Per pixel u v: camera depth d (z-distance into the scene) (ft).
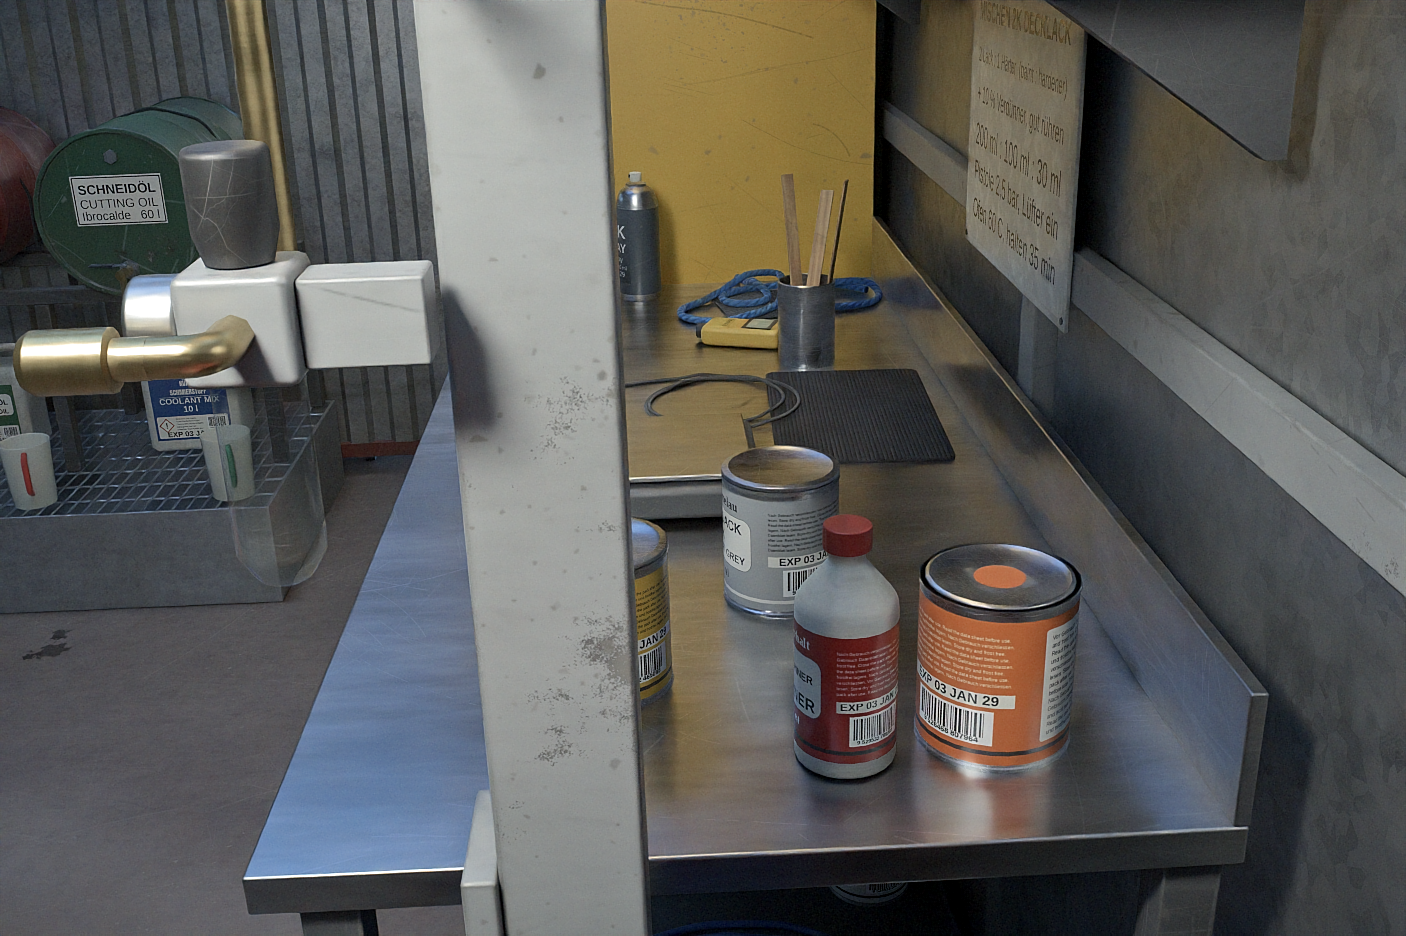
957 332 5.461
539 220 2.047
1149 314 3.738
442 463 5.101
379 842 3.000
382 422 12.959
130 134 9.908
